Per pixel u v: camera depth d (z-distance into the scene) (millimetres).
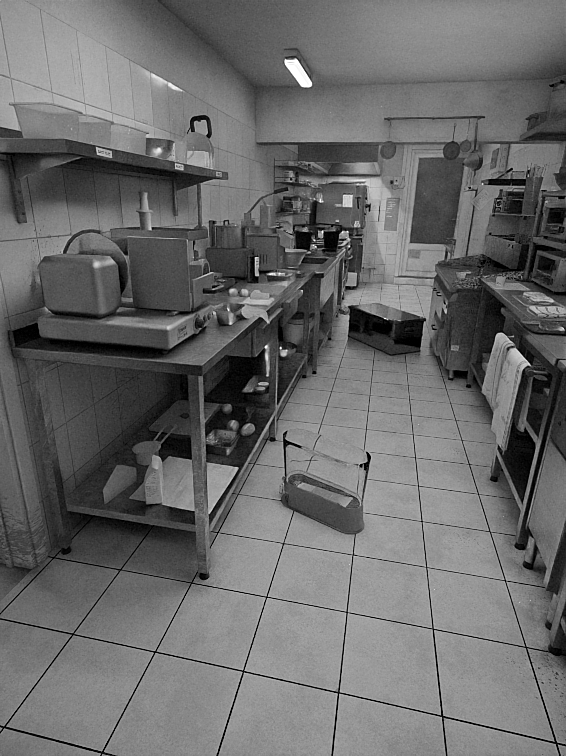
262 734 1301
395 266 8690
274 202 5144
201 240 3221
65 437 1977
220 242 3063
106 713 1346
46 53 1681
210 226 3104
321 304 3976
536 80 3683
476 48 2990
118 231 2028
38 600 1714
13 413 1660
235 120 3672
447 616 1686
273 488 2409
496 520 2208
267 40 2920
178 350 1615
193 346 1664
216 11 2499
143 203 2141
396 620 1664
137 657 1509
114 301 1635
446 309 3786
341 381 3890
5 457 1683
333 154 6059
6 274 1590
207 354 1580
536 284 3331
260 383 3098
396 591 1788
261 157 4480
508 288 3117
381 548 2008
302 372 3927
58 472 1822
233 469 2163
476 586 1822
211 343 1704
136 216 2366
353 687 1432
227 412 2704
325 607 1709
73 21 1802
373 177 8276
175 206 2750
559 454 1660
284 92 4075
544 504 1754
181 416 2567
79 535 2045
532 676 1482
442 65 3358
